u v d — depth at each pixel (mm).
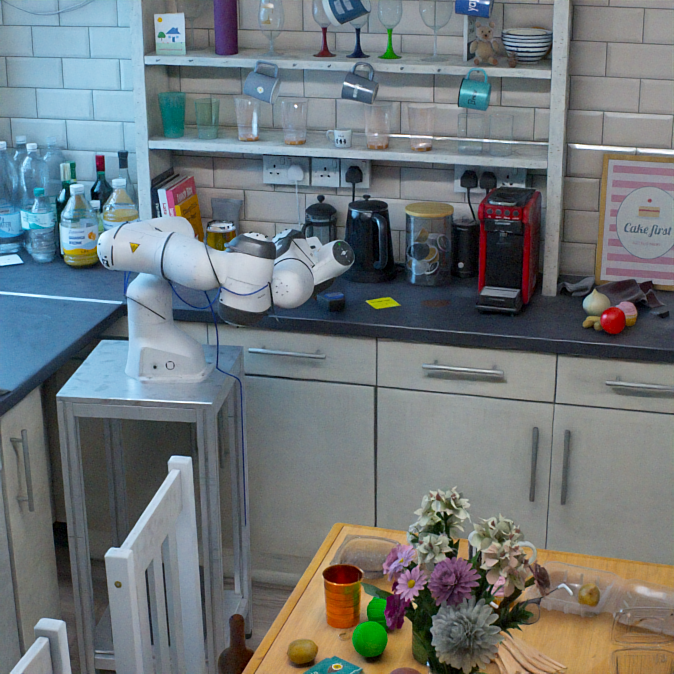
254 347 3812
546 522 3757
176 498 2644
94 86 4264
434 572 2067
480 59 3732
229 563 4165
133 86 3996
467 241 4003
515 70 3685
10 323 3699
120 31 4179
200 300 3868
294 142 3953
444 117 4003
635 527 3691
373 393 3764
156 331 3339
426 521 2131
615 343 3515
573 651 2466
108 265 3244
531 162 3760
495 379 3653
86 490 4129
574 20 3810
